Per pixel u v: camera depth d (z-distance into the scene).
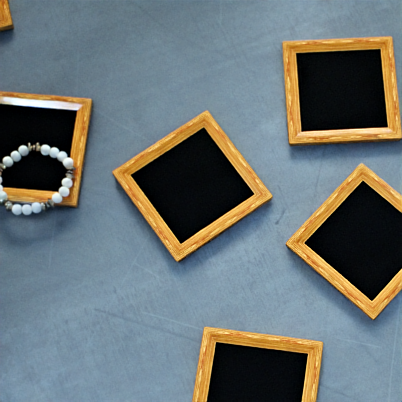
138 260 0.918
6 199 0.908
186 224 0.921
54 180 0.927
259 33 0.985
